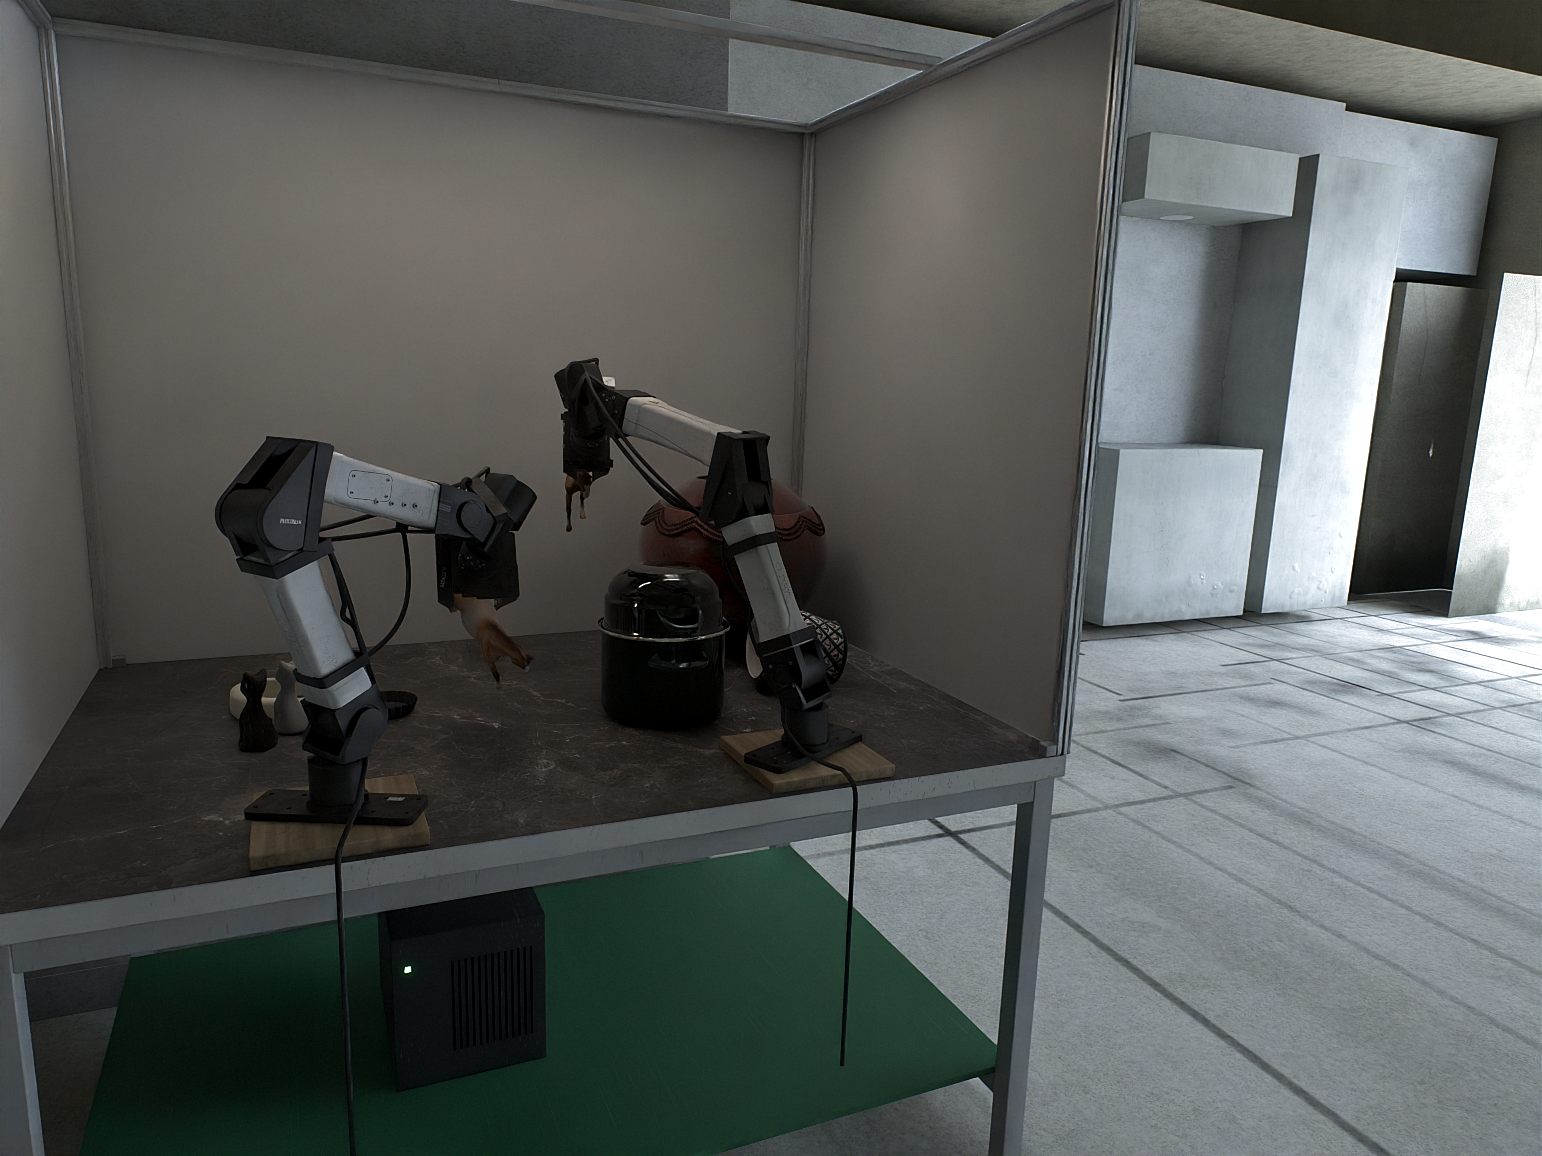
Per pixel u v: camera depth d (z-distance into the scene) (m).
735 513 1.457
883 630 2.048
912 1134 1.866
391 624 2.055
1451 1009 2.297
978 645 1.762
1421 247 6.591
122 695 1.706
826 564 2.058
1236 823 3.247
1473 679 4.988
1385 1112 1.961
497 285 2.015
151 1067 1.635
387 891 1.196
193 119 1.765
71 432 1.727
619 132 2.053
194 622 1.912
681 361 2.194
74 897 1.068
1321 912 2.708
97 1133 1.493
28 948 1.057
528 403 2.082
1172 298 5.751
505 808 1.316
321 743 1.248
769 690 1.842
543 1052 1.682
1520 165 6.698
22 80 1.526
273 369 1.886
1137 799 3.412
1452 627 6.096
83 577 1.757
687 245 2.152
